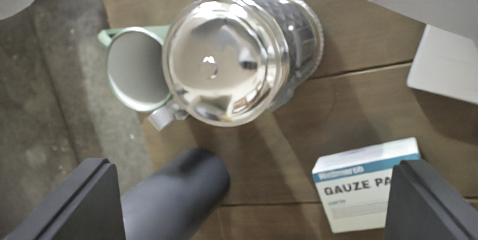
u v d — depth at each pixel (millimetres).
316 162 413
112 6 456
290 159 424
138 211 327
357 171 357
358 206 366
